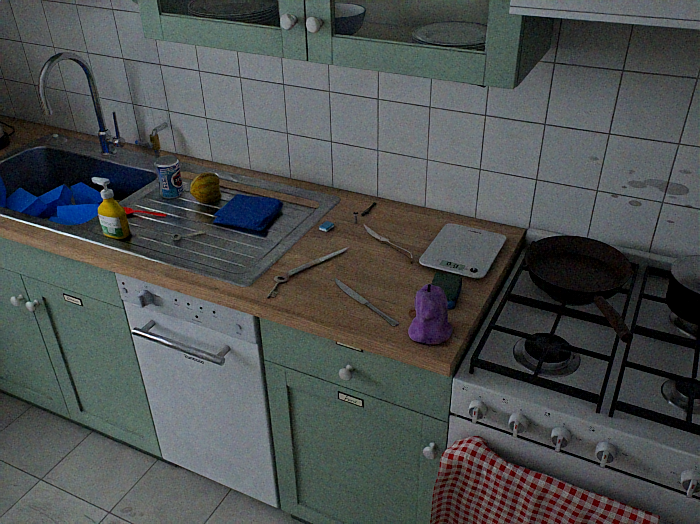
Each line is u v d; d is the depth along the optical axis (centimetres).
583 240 171.2
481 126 174.7
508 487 140.7
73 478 229.6
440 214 191.6
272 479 197.9
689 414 127.2
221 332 173.7
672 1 102.4
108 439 243.4
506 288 168.5
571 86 159.5
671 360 145.7
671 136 155.3
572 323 156.6
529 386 139.8
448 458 143.9
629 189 165.7
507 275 176.1
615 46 151.0
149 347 191.9
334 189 205.7
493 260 168.4
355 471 179.6
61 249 182.3
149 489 225.0
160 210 197.1
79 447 240.7
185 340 182.3
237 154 217.4
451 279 159.3
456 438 149.9
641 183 163.7
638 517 129.2
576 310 153.8
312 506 197.8
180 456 215.7
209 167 220.3
